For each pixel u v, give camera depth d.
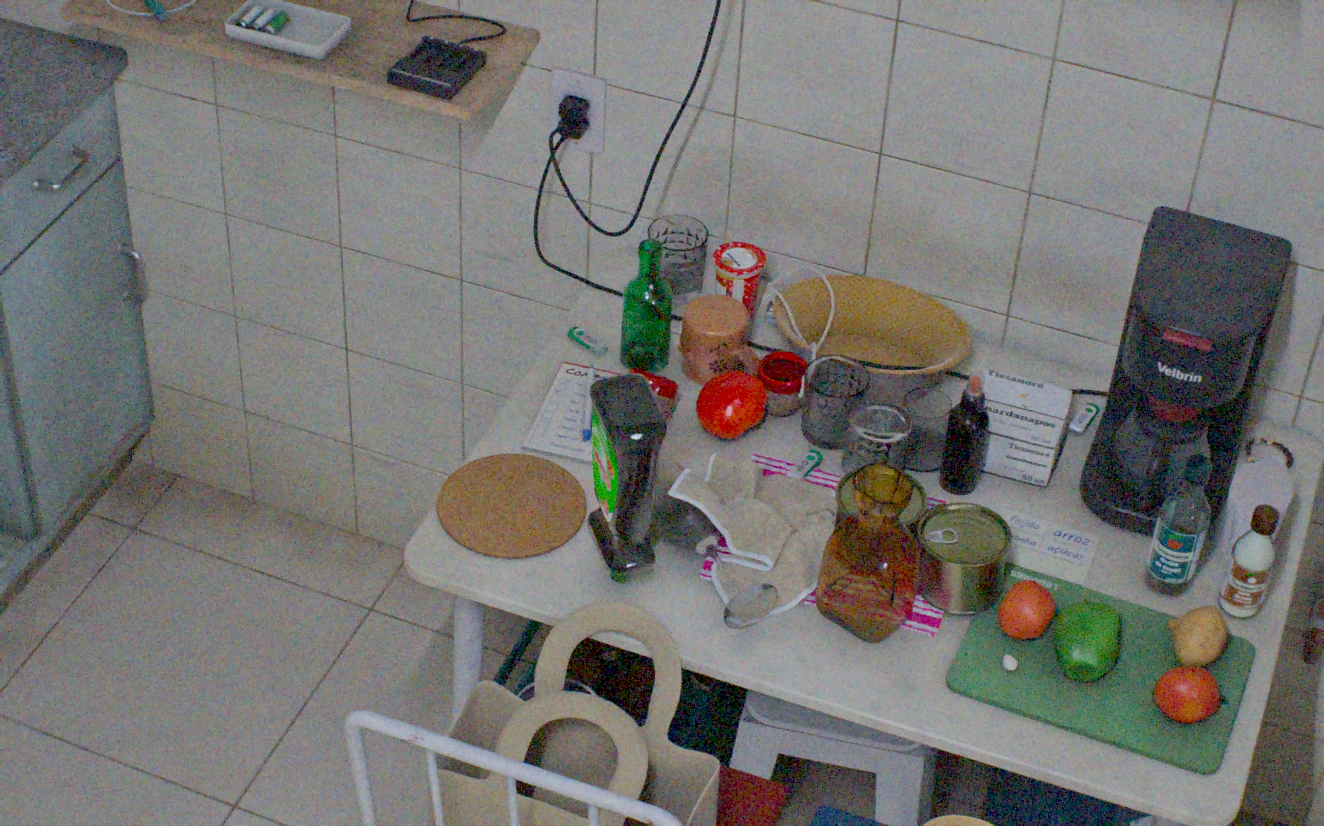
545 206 3.092
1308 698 3.102
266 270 3.381
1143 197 2.715
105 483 3.712
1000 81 2.694
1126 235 2.758
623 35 2.867
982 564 2.470
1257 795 3.255
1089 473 2.677
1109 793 2.340
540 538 2.590
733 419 2.703
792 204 2.928
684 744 2.965
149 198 3.384
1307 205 2.631
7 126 3.046
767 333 2.918
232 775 3.264
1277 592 2.581
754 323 2.933
